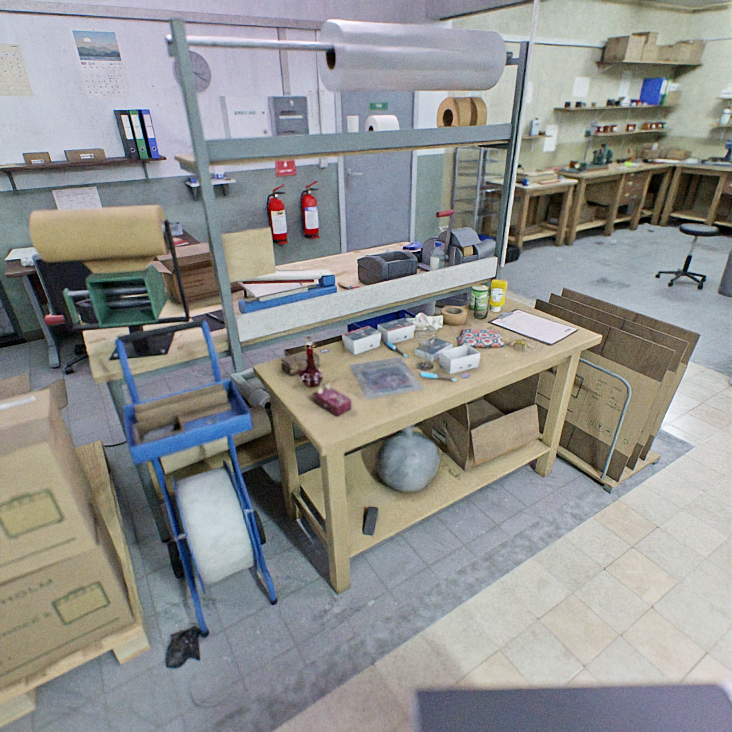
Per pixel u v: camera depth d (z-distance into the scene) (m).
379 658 1.626
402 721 1.461
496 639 1.677
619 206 6.902
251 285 2.143
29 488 1.213
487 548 2.016
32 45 3.116
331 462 1.499
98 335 1.869
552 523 2.130
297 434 2.264
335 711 1.487
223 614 1.773
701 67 6.492
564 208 5.805
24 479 1.197
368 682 1.559
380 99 4.564
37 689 1.554
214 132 3.910
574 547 2.015
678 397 3.002
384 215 5.144
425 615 1.759
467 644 1.664
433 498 2.002
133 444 1.390
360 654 1.638
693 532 2.076
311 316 1.910
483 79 5.091
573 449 2.459
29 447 1.169
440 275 2.198
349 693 1.531
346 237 5.005
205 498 1.558
